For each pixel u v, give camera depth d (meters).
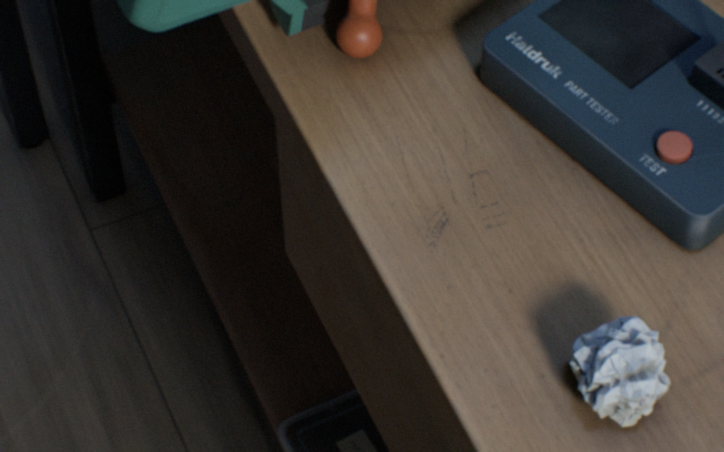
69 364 1.455
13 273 1.511
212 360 1.457
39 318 1.483
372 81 0.638
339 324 0.697
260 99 1.417
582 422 0.553
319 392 1.253
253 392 1.438
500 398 0.558
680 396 0.558
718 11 0.658
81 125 1.463
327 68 0.642
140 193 1.562
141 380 1.446
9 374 1.450
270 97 0.652
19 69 1.503
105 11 1.694
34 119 1.560
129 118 1.407
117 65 1.440
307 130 0.624
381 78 0.639
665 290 0.582
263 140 1.392
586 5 0.631
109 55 1.447
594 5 0.631
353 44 0.633
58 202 1.556
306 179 0.662
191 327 1.477
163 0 0.555
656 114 0.599
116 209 1.551
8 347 1.466
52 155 1.588
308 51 0.647
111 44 1.668
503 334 0.572
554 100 0.603
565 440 0.549
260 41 0.650
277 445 1.409
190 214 1.348
